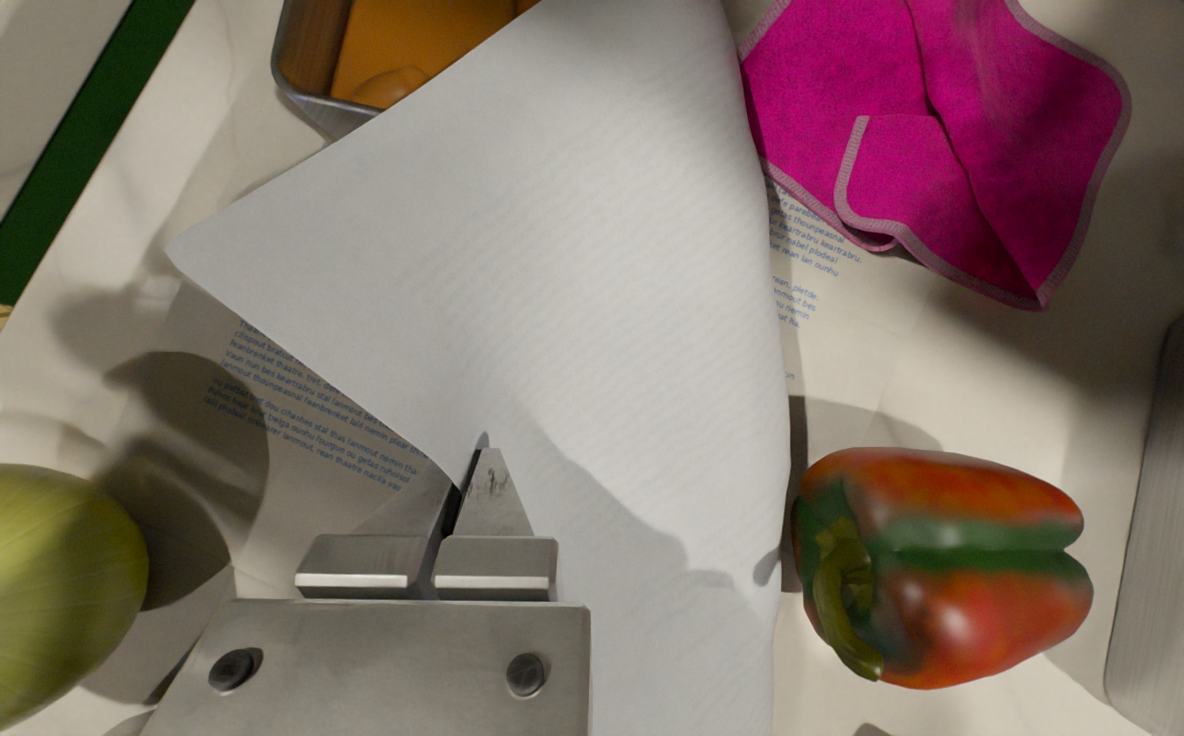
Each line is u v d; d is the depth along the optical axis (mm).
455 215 142
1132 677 193
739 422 163
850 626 137
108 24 251
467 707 76
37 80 238
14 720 160
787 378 208
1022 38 192
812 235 209
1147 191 209
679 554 162
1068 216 187
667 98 151
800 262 209
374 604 88
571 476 170
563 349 163
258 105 214
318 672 80
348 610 88
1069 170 190
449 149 139
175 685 78
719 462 164
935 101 190
